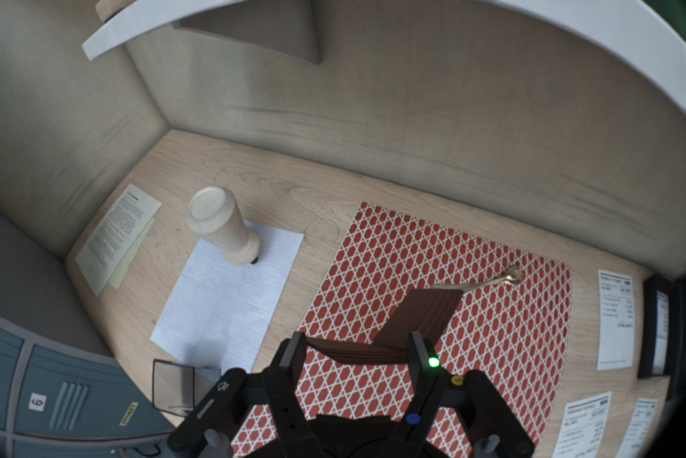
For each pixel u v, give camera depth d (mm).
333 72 358
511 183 345
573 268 300
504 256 352
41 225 404
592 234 297
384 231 422
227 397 82
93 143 528
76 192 507
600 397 128
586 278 278
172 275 420
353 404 260
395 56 293
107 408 270
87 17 359
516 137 284
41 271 314
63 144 436
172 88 580
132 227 509
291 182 525
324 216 461
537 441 142
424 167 422
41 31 252
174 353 323
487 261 354
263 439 234
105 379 282
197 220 272
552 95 210
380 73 324
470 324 300
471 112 299
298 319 351
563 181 279
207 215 277
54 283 335
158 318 366
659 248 170
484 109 284
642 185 167
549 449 120
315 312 353
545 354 232
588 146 215
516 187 344
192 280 409
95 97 489
